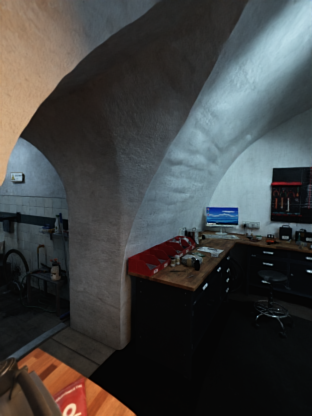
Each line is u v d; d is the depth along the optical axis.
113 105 1.864
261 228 3.930
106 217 2.273
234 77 1.798
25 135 2.520
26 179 3.673
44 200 3.404
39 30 0.799
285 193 3.669
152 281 2.086
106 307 2.338
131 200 2.150
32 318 2.813
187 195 3.104
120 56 1.461
